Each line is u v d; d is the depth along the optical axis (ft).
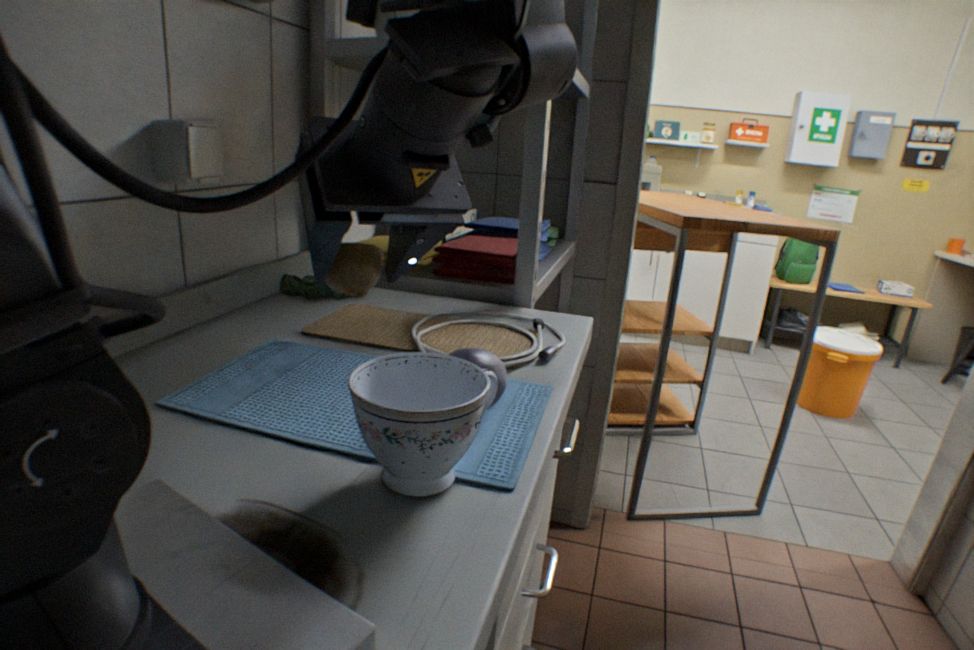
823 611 4.246
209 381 1.628
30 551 0.497
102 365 0.535
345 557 0.973
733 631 4.057
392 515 1.103
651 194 6.953
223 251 2.359
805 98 9.698
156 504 0.984
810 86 9.989
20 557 0.491
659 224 4.884
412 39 0.788
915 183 9.909
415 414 1.008
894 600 4.367
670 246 6.383
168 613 0.711
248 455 1.274
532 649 2.684
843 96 9.474
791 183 10.683
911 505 5.731
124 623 0.639
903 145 9.780
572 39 1.043
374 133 0.956
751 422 7.676
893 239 10.357
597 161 4.210
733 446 6.982
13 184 0.447
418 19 0.821
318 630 0.748
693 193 11.319
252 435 1.364
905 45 9.268
